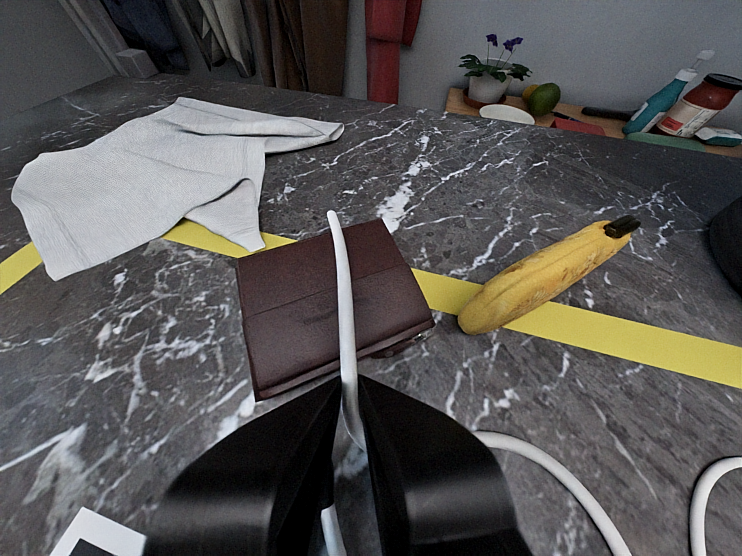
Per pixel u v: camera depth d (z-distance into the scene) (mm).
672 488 123
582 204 258
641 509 119
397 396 77
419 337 168
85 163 222
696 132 533
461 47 658
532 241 224
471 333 144
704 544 109
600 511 113
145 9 682
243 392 145
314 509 63
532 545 111
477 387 150
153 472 122
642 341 170
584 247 115
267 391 129
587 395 149
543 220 242
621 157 319
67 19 687
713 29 513
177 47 792
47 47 664
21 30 615
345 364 101
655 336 173
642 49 567
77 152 224
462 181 276
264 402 142
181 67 823
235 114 355
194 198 229
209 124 304
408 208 246
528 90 637
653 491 123
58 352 155
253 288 148
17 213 228
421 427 55
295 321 138
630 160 315
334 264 161
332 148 310
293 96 404
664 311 185
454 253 213
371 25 558
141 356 155
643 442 135
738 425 141
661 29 534
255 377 124
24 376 146
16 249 203
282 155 298
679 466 129
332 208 243
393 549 56
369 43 629
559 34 587
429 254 212
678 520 116
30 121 335
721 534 113
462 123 362
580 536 113
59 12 669
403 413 64
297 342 133
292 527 60
